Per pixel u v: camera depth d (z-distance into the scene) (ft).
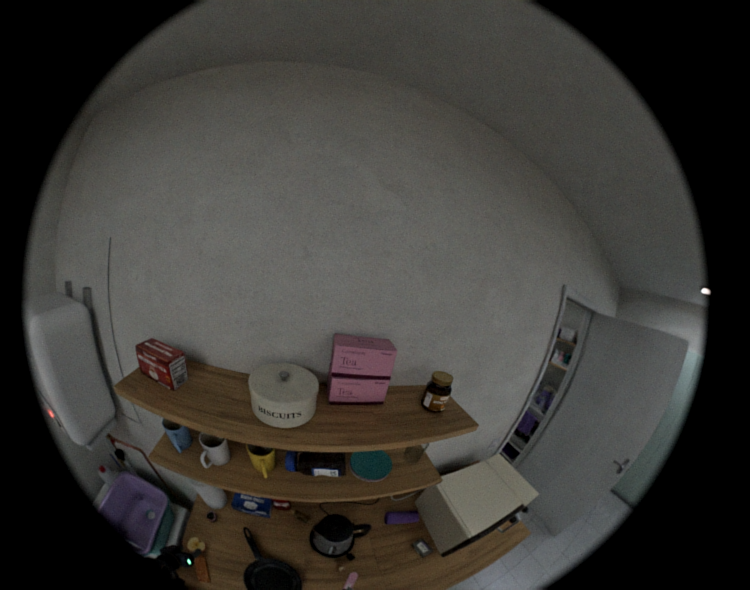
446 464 2.455
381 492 1.245
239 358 1.467
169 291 1.215
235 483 0.966
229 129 1.074
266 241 1.369
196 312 1.314
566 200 2.119
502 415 2.521
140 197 0.943
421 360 1.853
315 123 1.248
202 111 0.926
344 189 1.424
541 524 1.682
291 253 1.429
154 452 0.767
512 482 1.565
